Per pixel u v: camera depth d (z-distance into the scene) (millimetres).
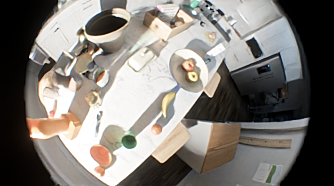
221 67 2284
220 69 2242
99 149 336
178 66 588
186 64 540
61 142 624
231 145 911
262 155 609
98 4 651
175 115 539
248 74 1782
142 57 455
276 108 1801
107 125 389
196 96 618
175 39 640
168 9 473
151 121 481
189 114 1628
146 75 511
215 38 880
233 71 2268
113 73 441
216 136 811
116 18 337
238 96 2467
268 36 804
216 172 1048
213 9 1344
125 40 491
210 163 741
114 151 374
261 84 1575
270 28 623
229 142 896
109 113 405
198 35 767
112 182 307
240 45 1605
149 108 489
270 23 546
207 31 843
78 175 479
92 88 384
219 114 1945
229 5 1231
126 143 364
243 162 819
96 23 279
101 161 303
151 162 1231
